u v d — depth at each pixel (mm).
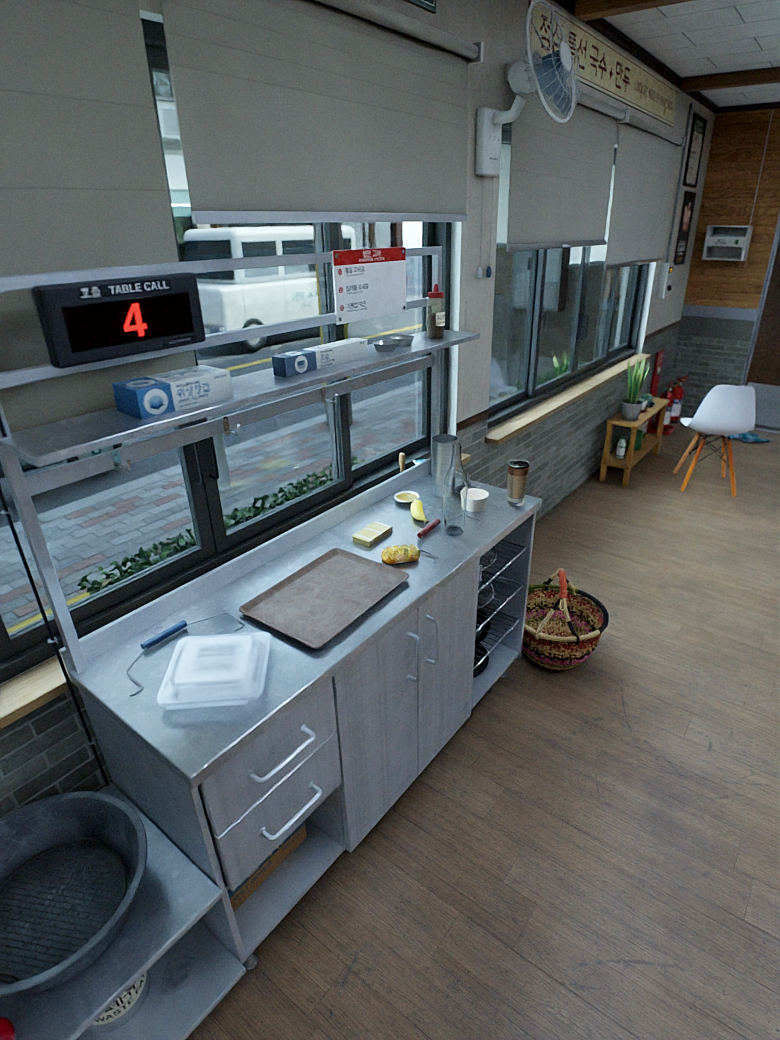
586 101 2703
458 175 2119
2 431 1052
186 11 1209
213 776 1131
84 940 1149
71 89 1084
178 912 1206
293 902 1549
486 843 1818
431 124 1927
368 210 1803
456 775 2054
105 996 1063
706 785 1984
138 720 1187
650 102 3498
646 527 3714
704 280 5282
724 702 2333
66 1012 1037
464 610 1871
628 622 2828
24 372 1063
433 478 2140
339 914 1630
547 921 1599
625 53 3062
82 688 1298
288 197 1552
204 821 1176
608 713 2299
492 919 1610
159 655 1373
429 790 1999
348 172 1696
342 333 2004
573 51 2597
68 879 1264
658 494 4166
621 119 3107
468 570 1815
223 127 1349
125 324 1153
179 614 1521
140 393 1130
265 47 1379
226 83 1324
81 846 1306
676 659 2577
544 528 3728
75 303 1068
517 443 3246
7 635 1362
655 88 3507
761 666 2519
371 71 1662
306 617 1495
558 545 3526
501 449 3102
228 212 1409
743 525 3712
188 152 1300
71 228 1153
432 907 1643
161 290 1195
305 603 1551
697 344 5521
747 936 1540
